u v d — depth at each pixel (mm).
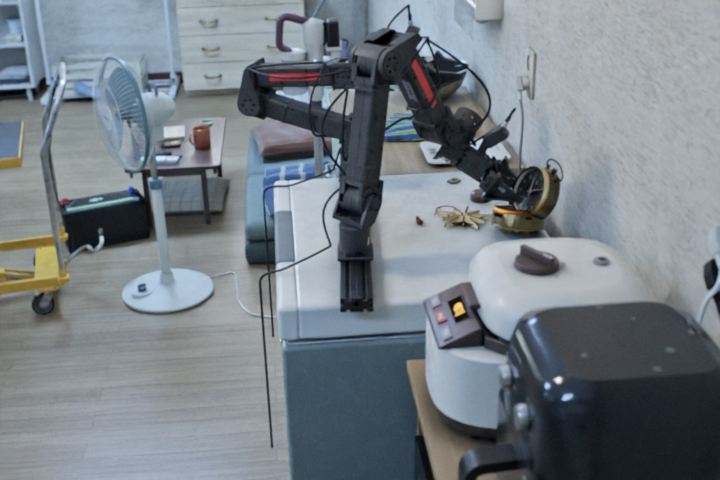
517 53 2498
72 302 3648
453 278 1821
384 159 2517
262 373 3163
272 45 6094
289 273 1855
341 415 1839
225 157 5138
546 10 2206
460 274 1836
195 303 3590
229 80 6162
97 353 3299
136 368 3206
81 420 2935
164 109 3375
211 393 3060
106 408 2992
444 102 2990
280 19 3289
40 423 2924
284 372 1790
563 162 2144
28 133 5603
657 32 1567
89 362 3246
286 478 2663
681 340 1180
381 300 1749
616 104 1782
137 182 4819
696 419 1094
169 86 6494
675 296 1558
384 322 1762
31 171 5001
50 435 2866
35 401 3034
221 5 5958
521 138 2365
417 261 1893
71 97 6157
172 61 6268
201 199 4429
